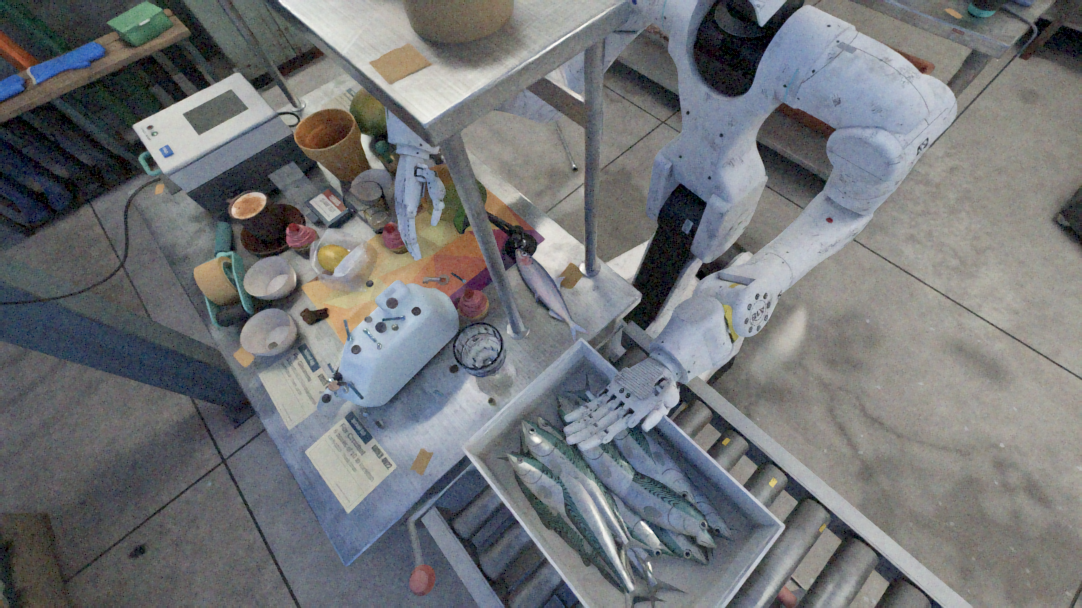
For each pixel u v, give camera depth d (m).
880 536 0.649
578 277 0.917
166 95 2.705
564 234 0.971
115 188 2.355
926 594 0.615
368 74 0.408
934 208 1.996
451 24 0.406
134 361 1.283
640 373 0.622
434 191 0.689
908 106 0.484
